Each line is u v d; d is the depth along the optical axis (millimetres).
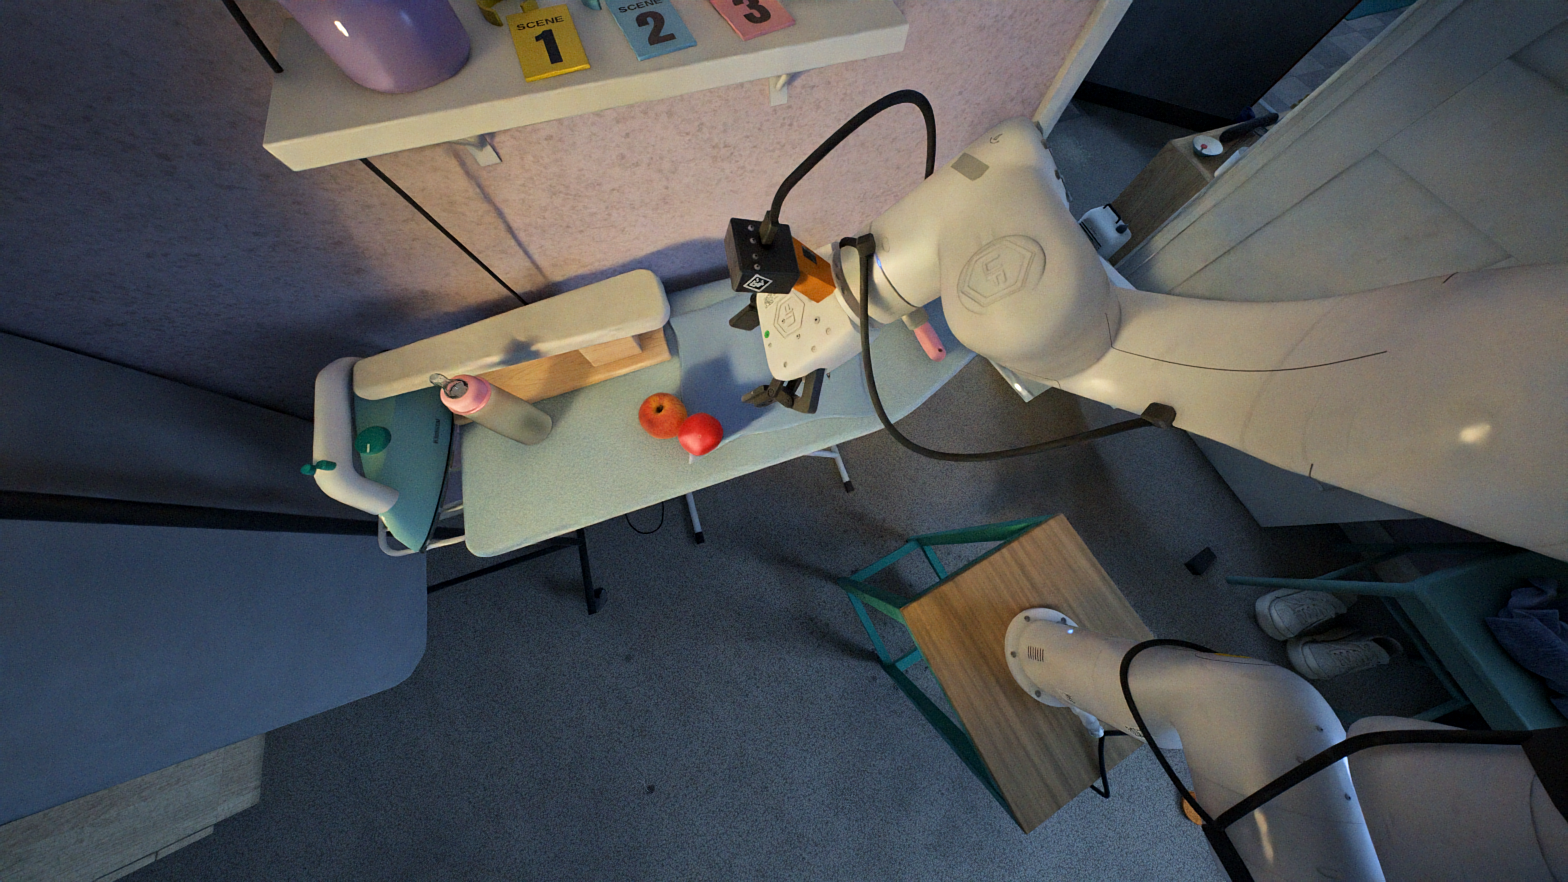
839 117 546
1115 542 1401
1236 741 294
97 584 428
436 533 735
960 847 1107
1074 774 520
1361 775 238
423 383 512
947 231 229
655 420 538
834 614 1307
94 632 414
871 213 734
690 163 536
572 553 1360
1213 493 1468
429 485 557
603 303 546
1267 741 284
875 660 1263
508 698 1212
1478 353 111
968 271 203
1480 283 123
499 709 1202
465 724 1188
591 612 1204
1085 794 1153
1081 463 1500
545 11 318
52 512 350
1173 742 372
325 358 630
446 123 289
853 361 645
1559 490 104
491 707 1204
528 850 1091
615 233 596
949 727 733
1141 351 237
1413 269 948
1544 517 109
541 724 1191
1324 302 176
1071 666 458
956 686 552
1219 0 1756
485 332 527
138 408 494
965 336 210
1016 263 185
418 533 539
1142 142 2126
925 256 252
